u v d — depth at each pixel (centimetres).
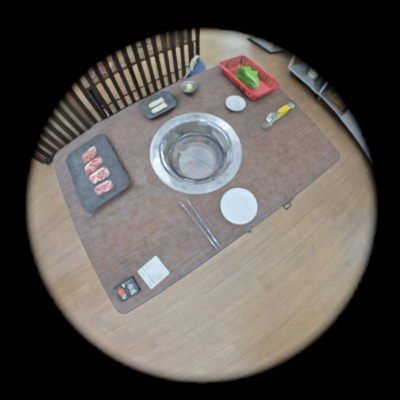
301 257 124.7
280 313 114.7
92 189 60.3
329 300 116.2
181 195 60.6
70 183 61.3
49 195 134.2
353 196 137.5
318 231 129.6
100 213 58.7
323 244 127.1
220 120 68.3
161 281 53.7
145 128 67.3
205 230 57.8
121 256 55.3
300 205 134.7
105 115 147.8
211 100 71.2
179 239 56.9
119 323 111.6
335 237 128.5
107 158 63.4
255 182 62.2
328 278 120.6
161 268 54.5
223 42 186.9
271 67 175.0
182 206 59.7
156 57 120.6
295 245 126.9
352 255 124.7
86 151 64.2
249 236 128.3
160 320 113.1
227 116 69.1
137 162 63.5
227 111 69.8
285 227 130.3
